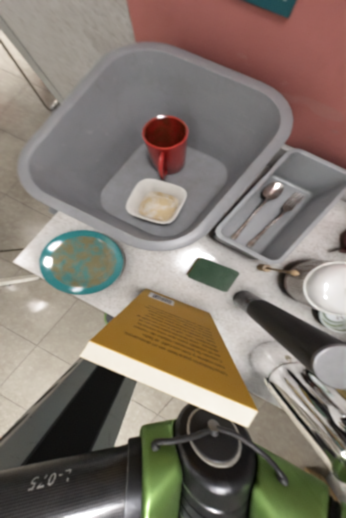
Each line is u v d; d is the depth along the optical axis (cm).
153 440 18.8
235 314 35.4
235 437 19.2
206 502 15.5
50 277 35.0
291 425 118.0
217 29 20.5
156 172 37.1
